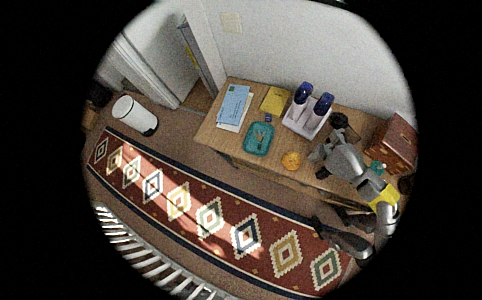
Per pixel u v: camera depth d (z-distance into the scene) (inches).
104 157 65.26
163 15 43.54
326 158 14.87
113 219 51.54
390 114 22.53
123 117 51.77
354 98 23.50
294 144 23.96
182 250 47.82
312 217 46.24
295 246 44.45
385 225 10.46
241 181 53.96
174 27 49.98
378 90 19.89
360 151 22.21
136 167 60.97
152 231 51.09
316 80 23.75
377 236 11.12
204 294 76.21
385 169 20.53
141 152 63.25
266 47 21.83
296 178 22.11
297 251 43.85
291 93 27.40
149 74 49.86
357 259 20.48
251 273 43.06
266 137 24.75
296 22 16.66
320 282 39.36
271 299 39.44
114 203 56.58
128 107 51.31
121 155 64.19
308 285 39.58
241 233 47.78
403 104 19.30
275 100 26.72
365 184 12.02
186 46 41.73
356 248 21.43
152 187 56.95
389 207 10.24
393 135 17.49
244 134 25.64
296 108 20.75
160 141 64.14
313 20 15.59
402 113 20.85
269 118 24.69
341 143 13.52
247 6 16.93
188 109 68.03
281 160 23.31
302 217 47.25
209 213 51.18
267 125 25.03
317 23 15.72
